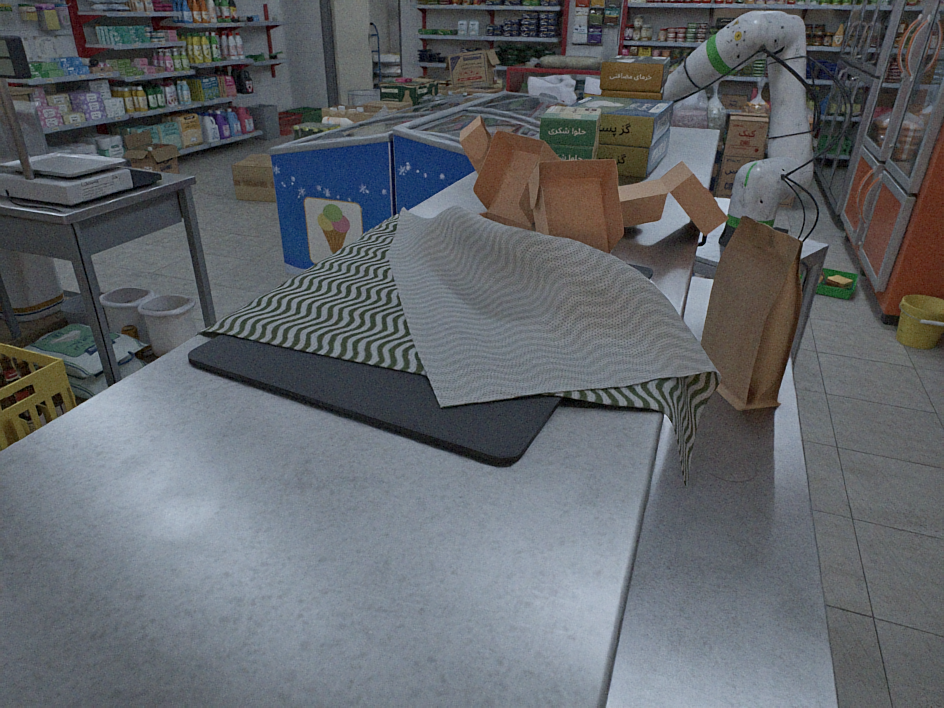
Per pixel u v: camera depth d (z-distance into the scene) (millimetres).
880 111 4165
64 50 5436
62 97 5212
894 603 1748
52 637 245
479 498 317
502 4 7007
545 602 262
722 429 930
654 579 683
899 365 2935
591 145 792
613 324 453
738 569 697
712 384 476
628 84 1107
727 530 749
